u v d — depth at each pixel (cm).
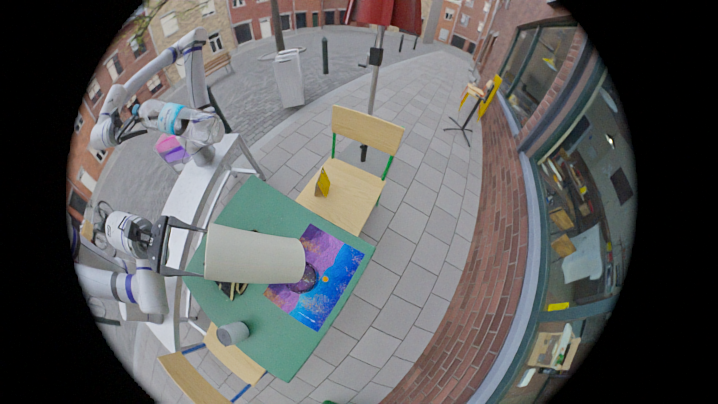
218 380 41.7
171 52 21.9
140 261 14.1
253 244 22.7
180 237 56.2
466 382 27.7
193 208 65.5
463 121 226.1
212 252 16.6
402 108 221.7
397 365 73.8
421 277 110.6
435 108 235.0
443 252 120.4
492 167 143.5
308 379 65.0
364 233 127.4
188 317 63.2
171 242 53.5
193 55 32.8
